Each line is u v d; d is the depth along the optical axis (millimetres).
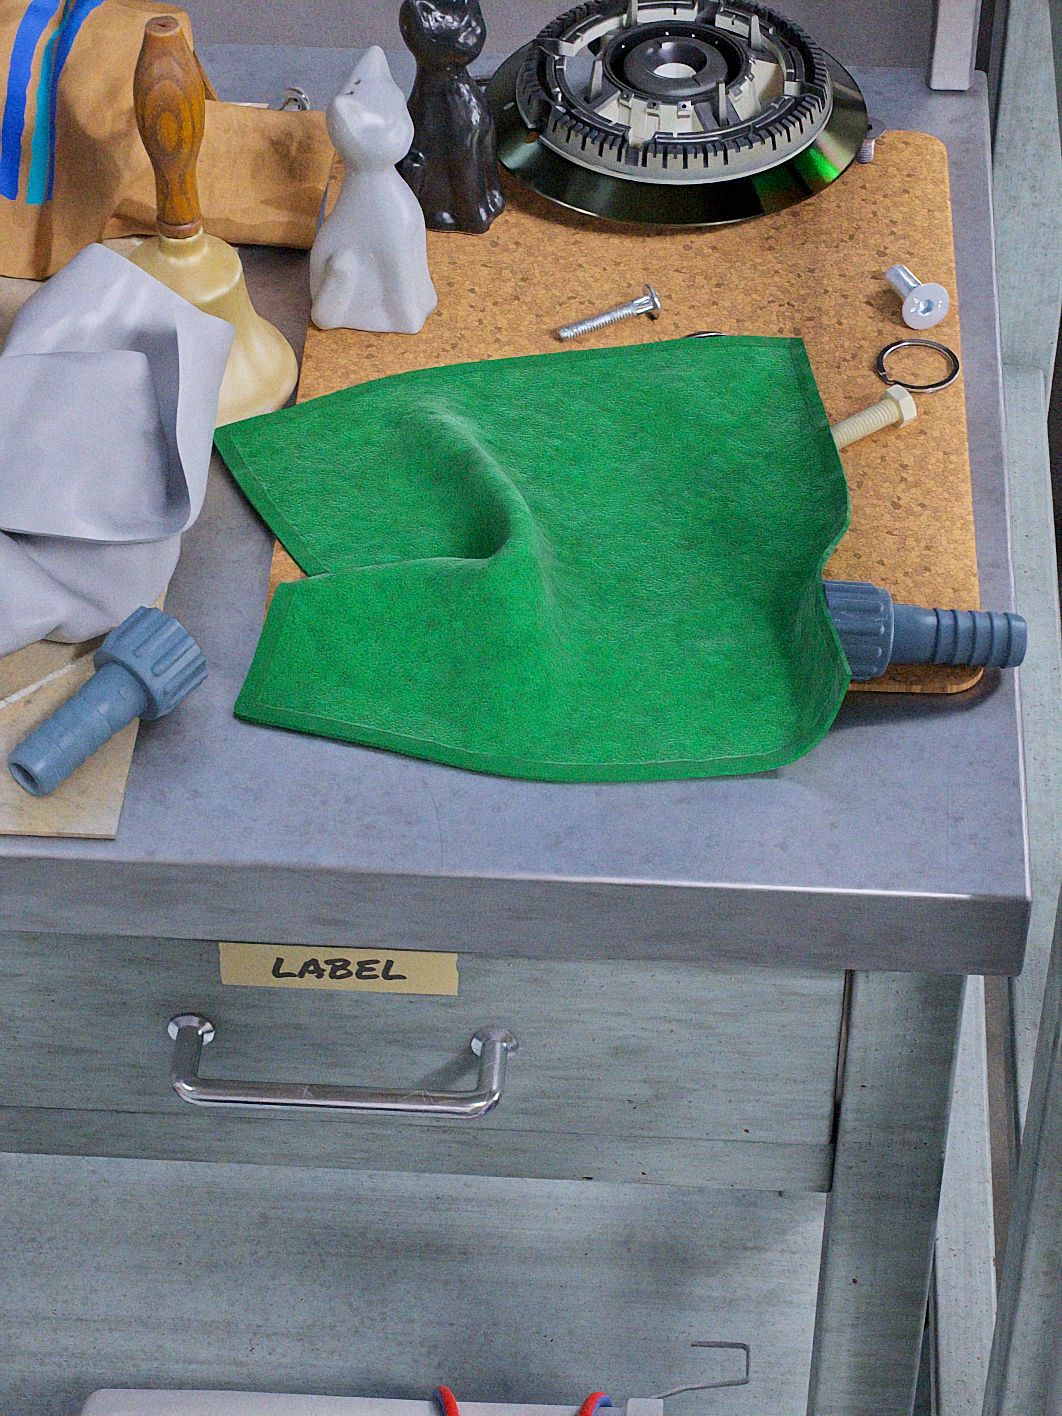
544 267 1401
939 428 1327
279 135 1376
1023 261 1589
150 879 1173
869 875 1161
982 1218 1694
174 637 1196
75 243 1365
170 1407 1751
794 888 1158
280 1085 1242
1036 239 1580
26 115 1399
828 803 1186
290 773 1196
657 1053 1262
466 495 1275
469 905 1172
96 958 1245
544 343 1365
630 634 1239
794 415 1327
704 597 1252
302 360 1363
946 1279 1667
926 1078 1256
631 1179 1318
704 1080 1270
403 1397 1864
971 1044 1775
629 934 1177
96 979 1253
